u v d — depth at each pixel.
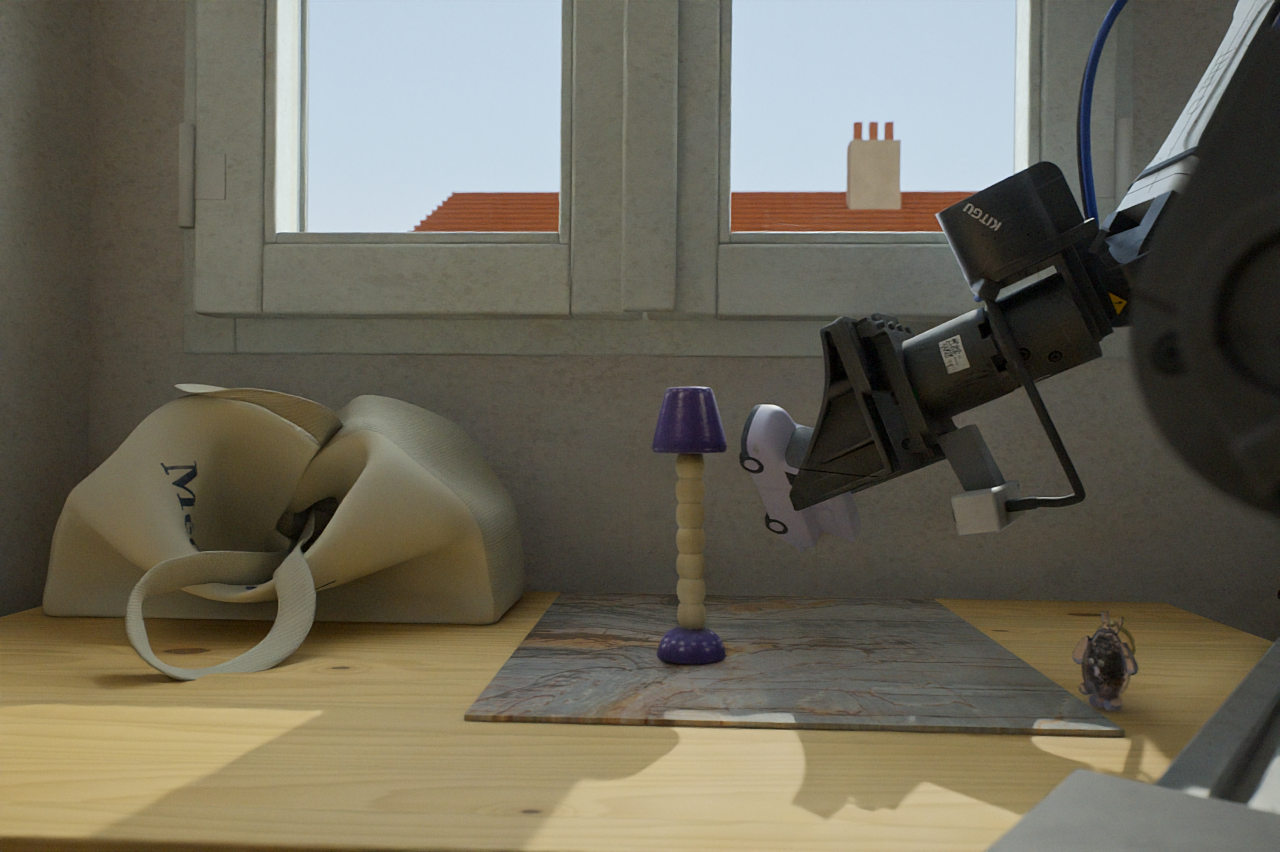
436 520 0.682
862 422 0.604
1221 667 0.591
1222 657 0.618
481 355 0.878
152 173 0.892
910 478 0.861
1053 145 0.809
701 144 0.822
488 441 0.879
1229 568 0.849
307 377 0.886
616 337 0.869
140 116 0.892
